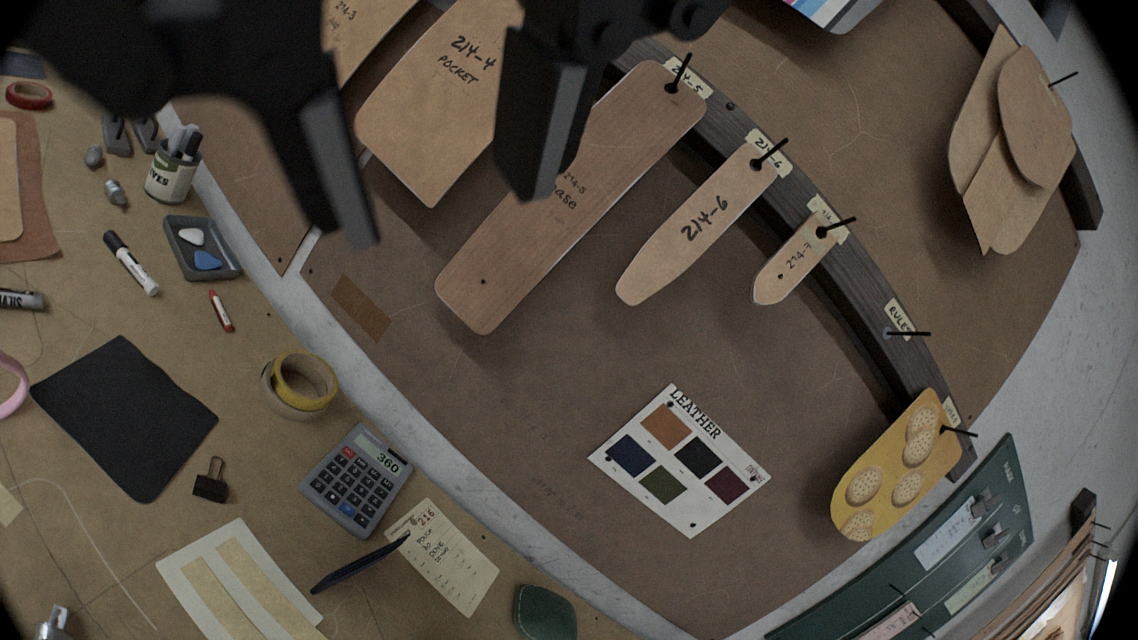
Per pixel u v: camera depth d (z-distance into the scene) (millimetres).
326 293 496
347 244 474
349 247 475
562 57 55
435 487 500
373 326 489
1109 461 272
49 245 197
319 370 459
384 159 388
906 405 372
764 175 327
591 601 533
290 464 351
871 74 313
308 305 513
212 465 272
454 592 377
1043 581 307
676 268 361
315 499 335
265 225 496
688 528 467
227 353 377
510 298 395
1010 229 265
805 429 417
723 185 337
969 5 211
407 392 501
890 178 339
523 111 68
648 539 484
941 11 254
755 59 343
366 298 483
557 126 66
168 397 271
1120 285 229
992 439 362
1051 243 279
